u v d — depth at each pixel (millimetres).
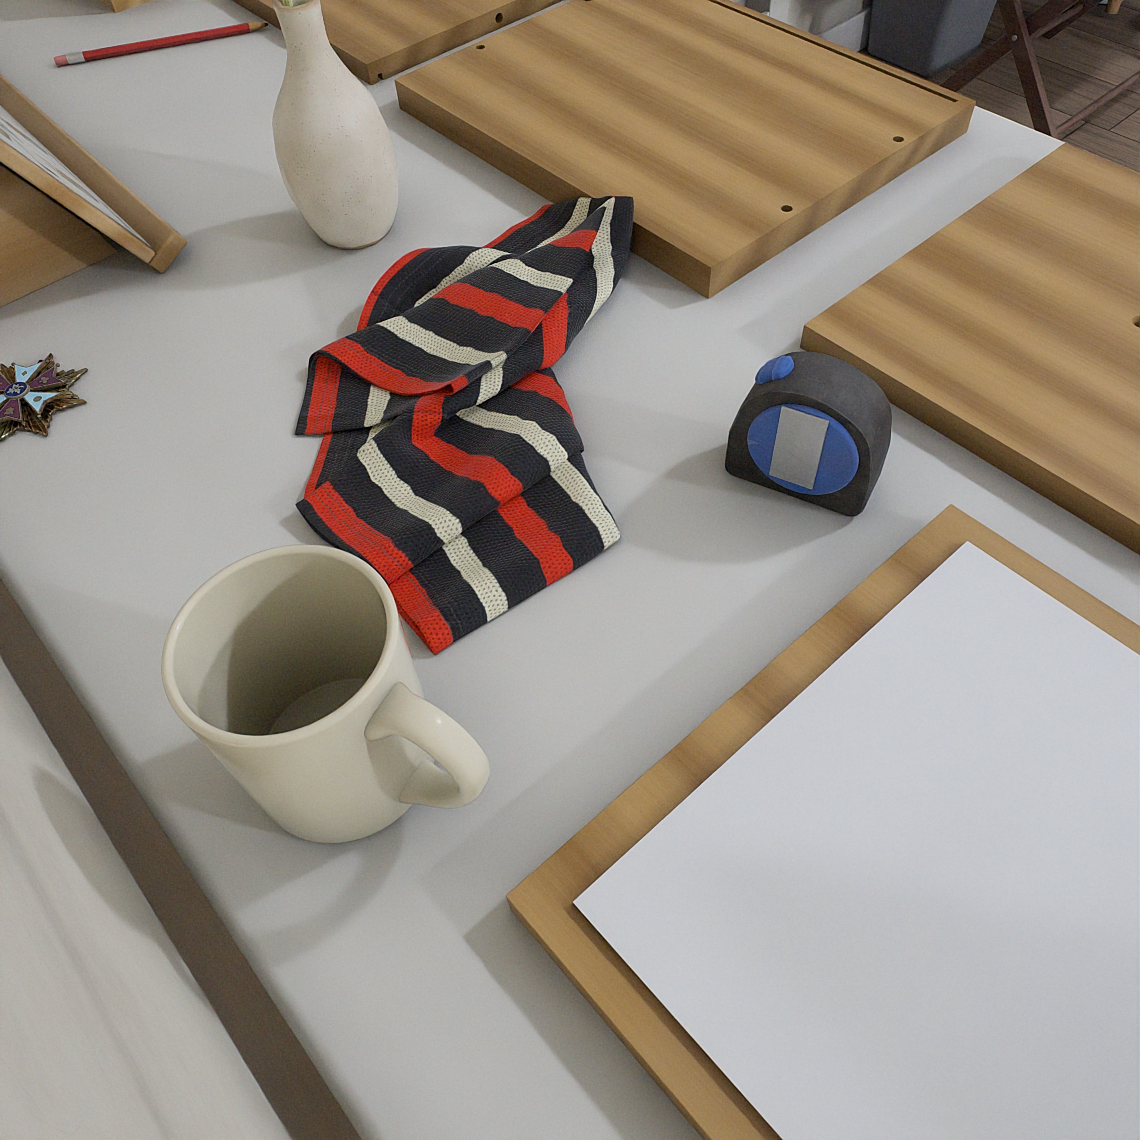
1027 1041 302
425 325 532
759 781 358
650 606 431
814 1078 299
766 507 463
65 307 582
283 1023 481
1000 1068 298
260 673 374
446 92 675
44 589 452
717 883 336
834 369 422
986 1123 289
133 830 464
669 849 344
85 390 536
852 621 403
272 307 573
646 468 482
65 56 768
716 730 375
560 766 386
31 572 459
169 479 492
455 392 485
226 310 573
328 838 362
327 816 344
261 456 499
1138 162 1913
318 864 366
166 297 584
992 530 428
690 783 362
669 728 394
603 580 441
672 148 618
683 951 323
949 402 478
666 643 419
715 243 555
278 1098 354
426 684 412
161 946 348
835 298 555
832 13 2106
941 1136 288
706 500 467
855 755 363
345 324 560
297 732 293
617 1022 314
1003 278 534
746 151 612
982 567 413
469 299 532
